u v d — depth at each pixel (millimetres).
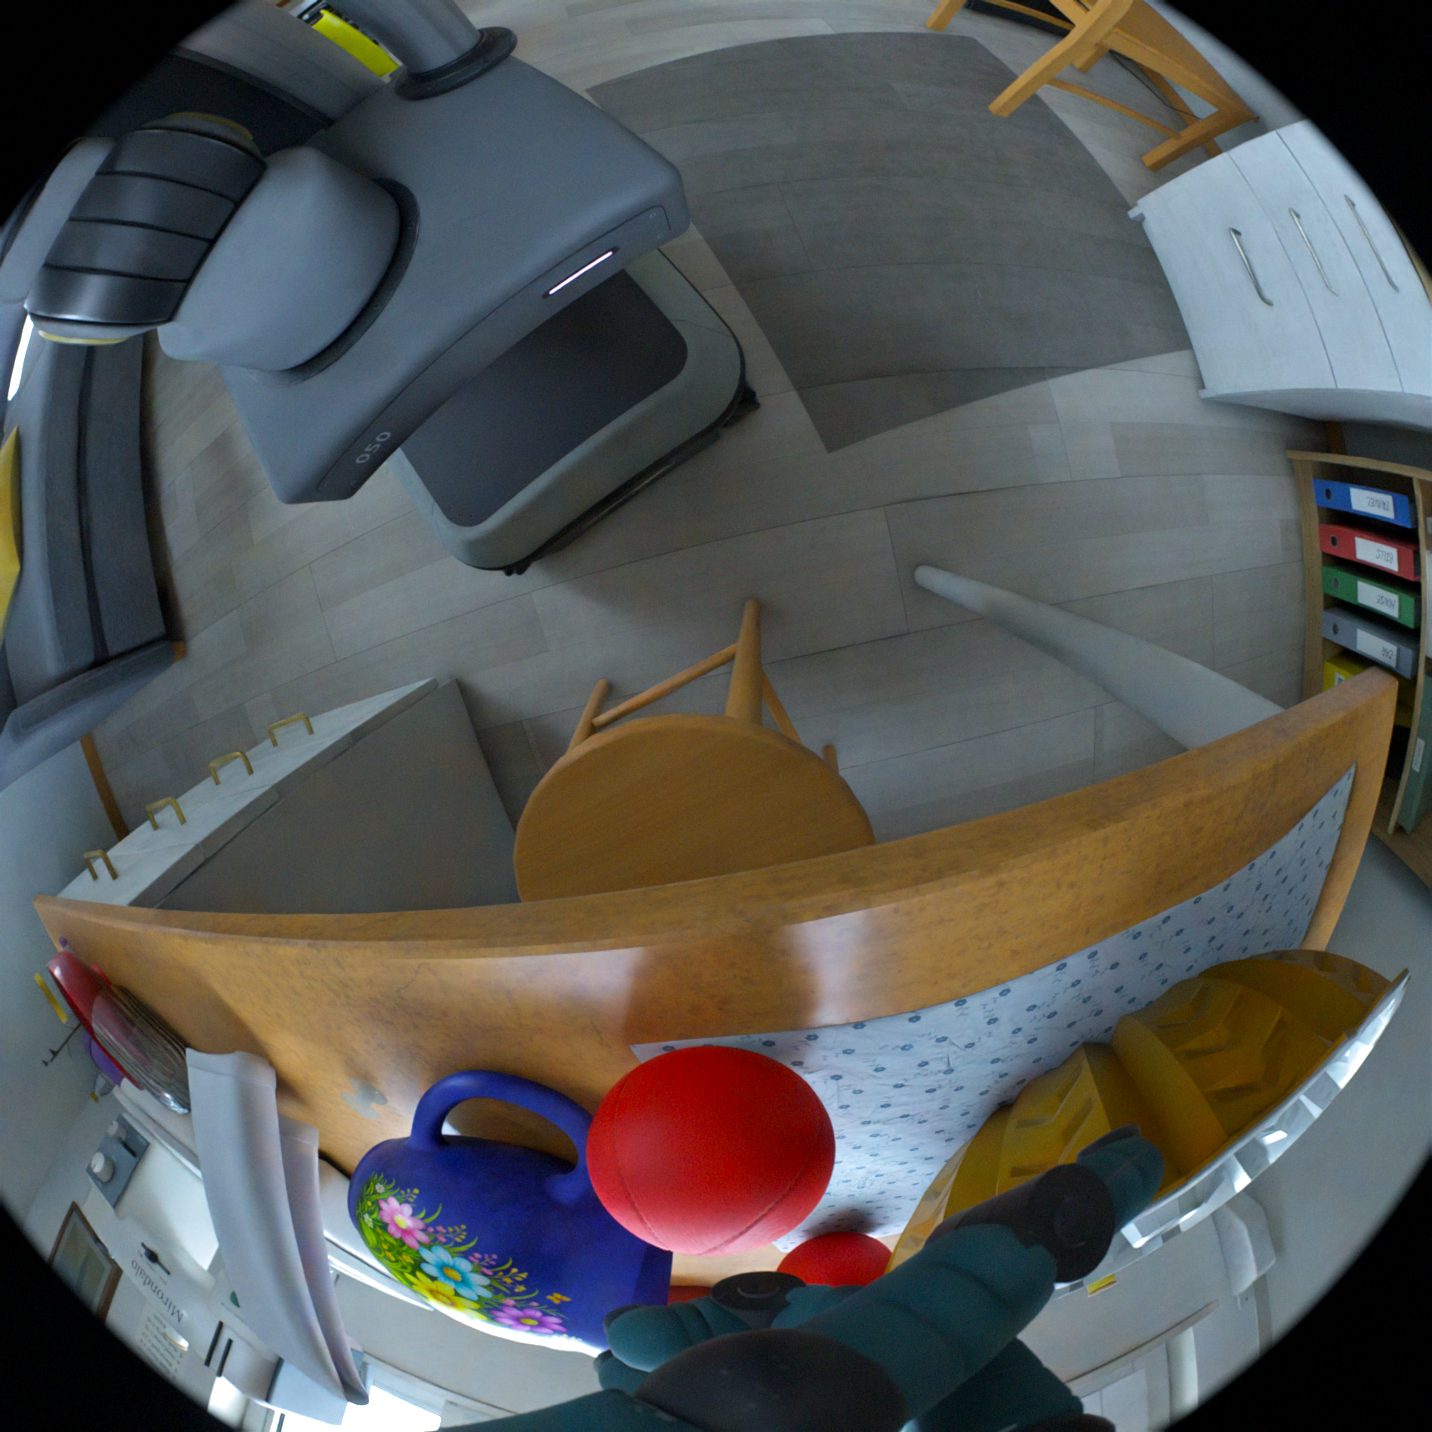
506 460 562
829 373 719
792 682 877
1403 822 377
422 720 796
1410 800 357
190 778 1066
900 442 744
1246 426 615
